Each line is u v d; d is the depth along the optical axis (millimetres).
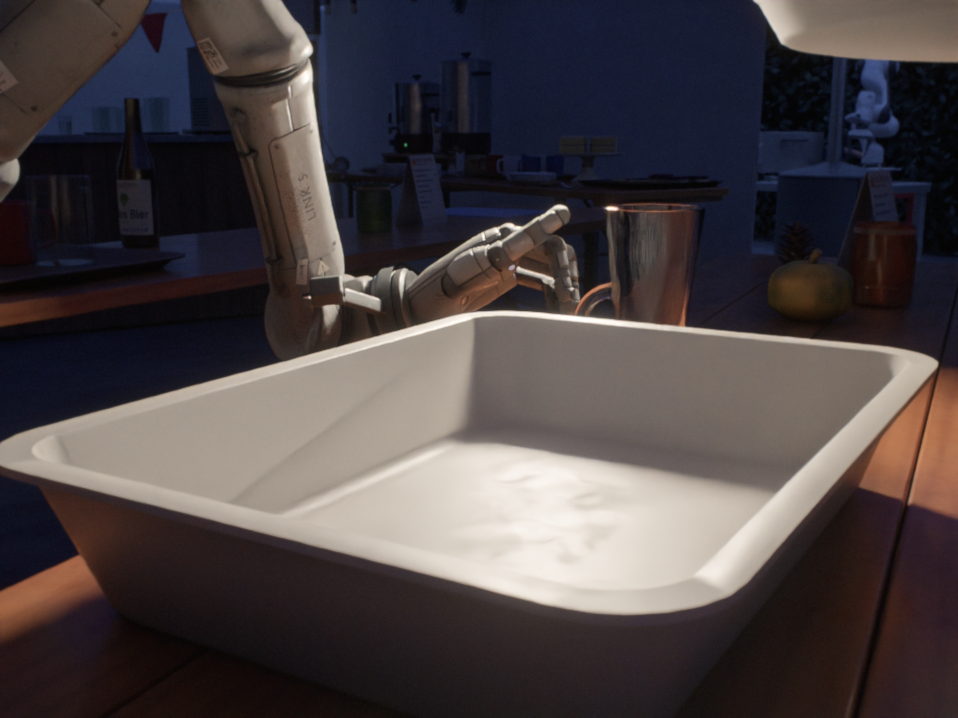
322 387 608
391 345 667
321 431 601
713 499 593
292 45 762
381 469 635
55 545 2591
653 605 296
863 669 417
